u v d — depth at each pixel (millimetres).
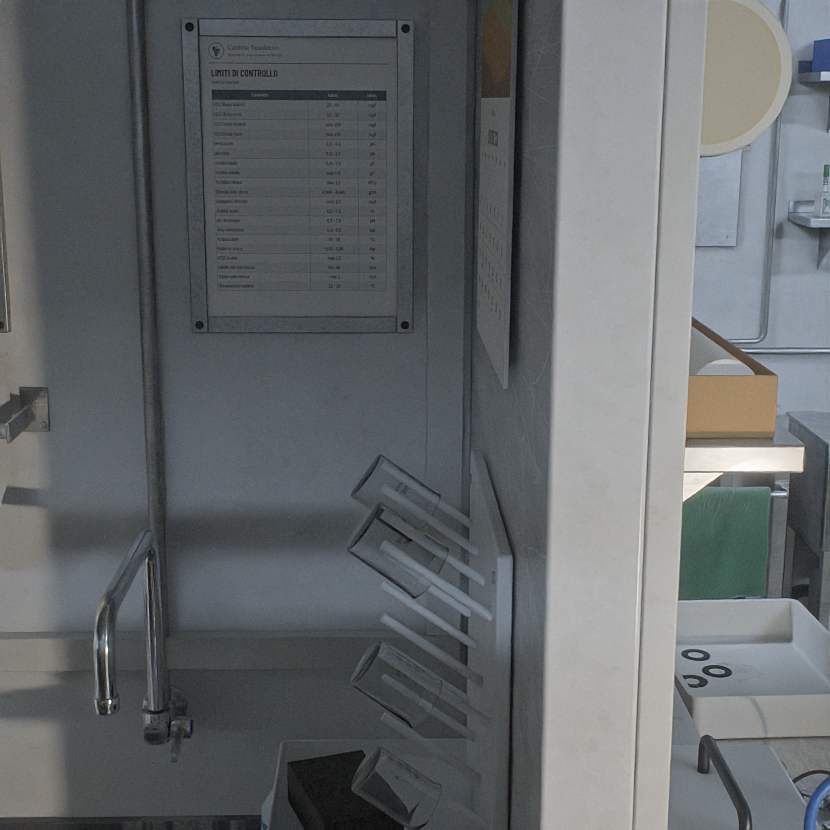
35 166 1466
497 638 1043
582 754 871
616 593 848
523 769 979
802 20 4003
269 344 1515
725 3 1186
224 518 1559
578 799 878
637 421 824
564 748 870
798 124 4069
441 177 1458
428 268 1480
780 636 2458
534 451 904
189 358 1517
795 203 4112
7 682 1596
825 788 982
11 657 1566
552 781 875
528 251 939
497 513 1132
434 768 1383
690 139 787
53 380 1518
